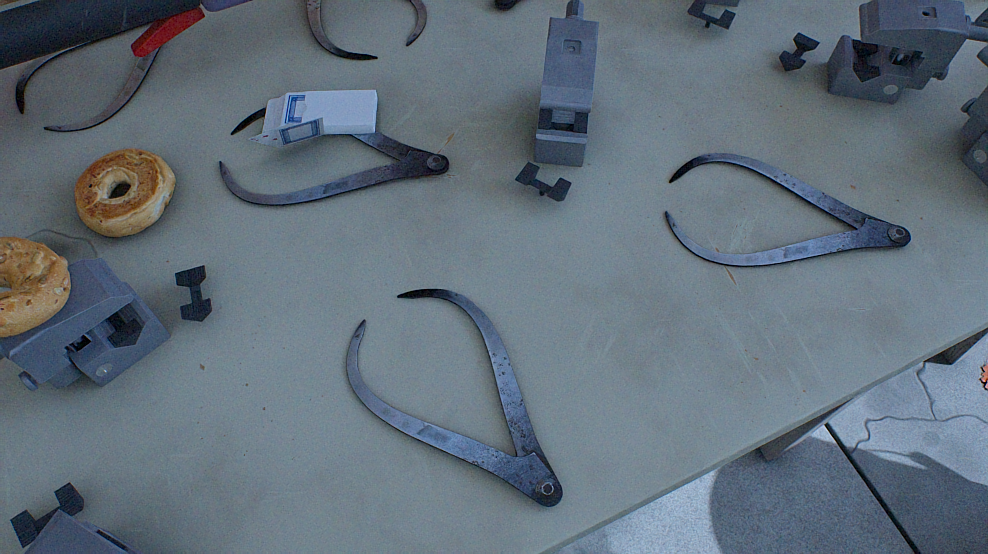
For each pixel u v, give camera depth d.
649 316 0.638
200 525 0.551
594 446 0.582
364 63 0.780
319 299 0.644
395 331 0.630
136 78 0.763
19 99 0.751
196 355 0.618
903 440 1.346
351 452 0.579
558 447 0.582
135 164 0.679
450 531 0.550
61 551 0.455
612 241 0.675
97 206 0.657
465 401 0.600
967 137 0.737
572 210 0.691
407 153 0.715
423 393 0.603
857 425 1.360
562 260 0.665
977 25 0.684
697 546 1.255
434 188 0.702
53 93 0.759
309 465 0.574
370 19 0.813
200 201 0.694
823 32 0.808
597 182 0.707
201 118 0.743
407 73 0.774
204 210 0.689
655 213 0.690
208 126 0.738
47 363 0.543
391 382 0.607
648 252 0.669
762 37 0.803
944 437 1.349
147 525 0.551
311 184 0.704
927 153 0.727
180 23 0.685
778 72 0.778
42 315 0.504
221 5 0.674
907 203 0.697
